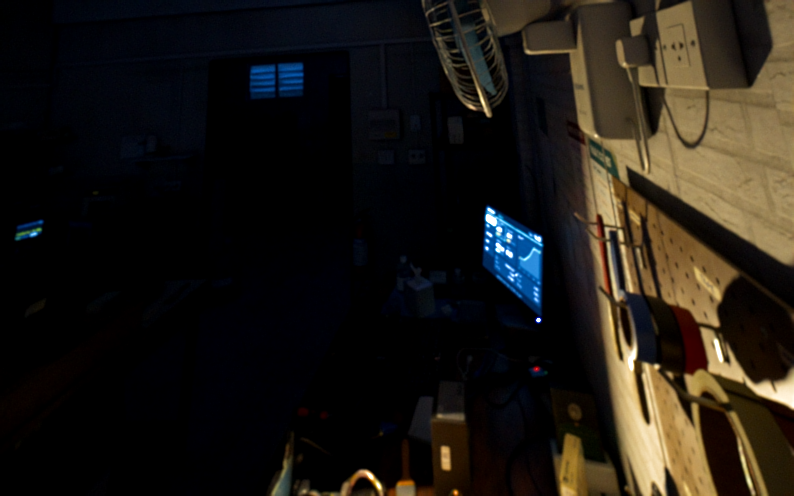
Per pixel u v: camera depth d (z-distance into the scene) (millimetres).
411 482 1212
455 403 1229
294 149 6949
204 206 4310
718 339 488
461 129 3057
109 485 2408
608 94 646
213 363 3459
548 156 1712
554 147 1554
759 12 391
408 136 4031
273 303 4191
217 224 4621
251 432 2812
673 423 684
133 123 4569
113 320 2227
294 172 6940
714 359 515
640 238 684
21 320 1955
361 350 1642
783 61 371
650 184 677
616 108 642
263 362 3396
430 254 3858
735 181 457
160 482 2603
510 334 1673
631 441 1056
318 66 7122
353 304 2041
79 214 4522
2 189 4023
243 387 3174
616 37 655
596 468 1180
